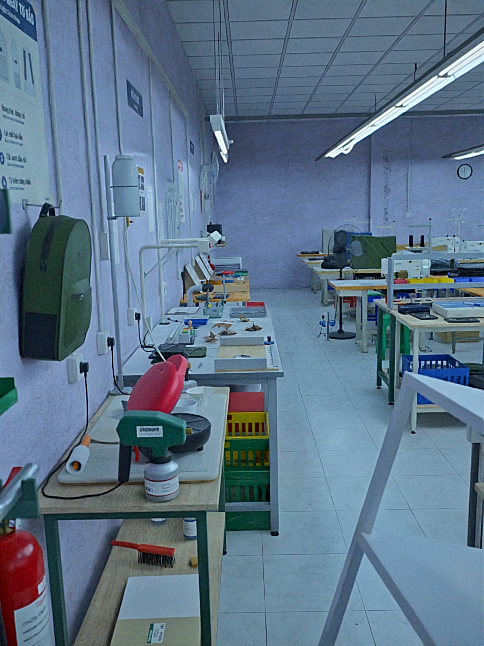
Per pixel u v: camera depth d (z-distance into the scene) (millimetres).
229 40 6095
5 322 1546
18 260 1643
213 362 2919
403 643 2165
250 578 2572
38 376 1777
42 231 1612
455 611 1020
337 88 8656
